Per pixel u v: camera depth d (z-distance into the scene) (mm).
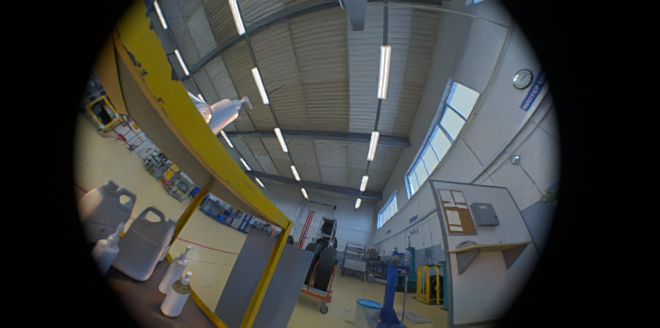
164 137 201
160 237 271
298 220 11833
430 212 3008
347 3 1103
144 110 135
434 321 614
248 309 273
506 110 889
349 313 953
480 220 779
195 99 154
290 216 12254
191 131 141
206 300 440
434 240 2499
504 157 988
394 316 761
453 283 563
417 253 3082
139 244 198
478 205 884
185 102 123
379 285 3139
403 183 5810
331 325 663
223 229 3986
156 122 152
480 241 689
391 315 761
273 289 487
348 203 12362
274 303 433
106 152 842
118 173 860
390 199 7827
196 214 3302
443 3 1439
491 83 1076
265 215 353
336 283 2532
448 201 1122
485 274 464
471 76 1524
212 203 5646
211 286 616
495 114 1121
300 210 12616
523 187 624
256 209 325
